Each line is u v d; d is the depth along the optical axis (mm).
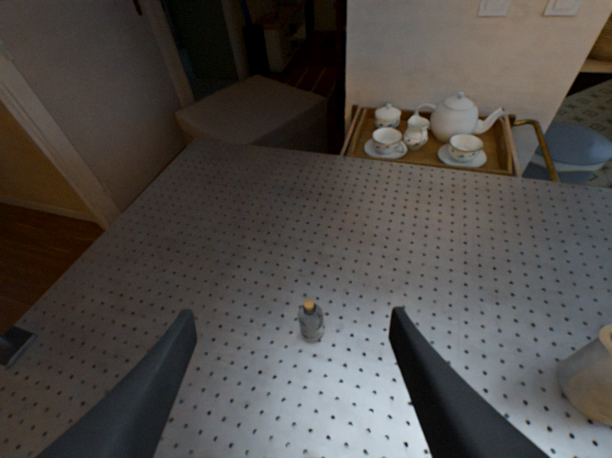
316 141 2082
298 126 1898
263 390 478
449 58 1031
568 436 408
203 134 1867
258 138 1727
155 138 2245
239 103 2023
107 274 658
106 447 59
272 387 480
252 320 562
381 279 591
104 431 62
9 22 1342
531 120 1036
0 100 1350
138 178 2157
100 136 1834
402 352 92
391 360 491
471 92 1085
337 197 754
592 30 876
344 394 464
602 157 1258
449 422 65
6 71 1356
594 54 1007
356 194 755
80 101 1688
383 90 1171
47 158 1575
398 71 1107
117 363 527
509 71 1006
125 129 1990
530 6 879
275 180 819
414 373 83
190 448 436
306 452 431
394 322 99
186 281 628
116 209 2020
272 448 428
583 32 885
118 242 718
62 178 1676
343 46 3779
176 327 92
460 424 63
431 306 545
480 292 555
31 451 453
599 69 996
